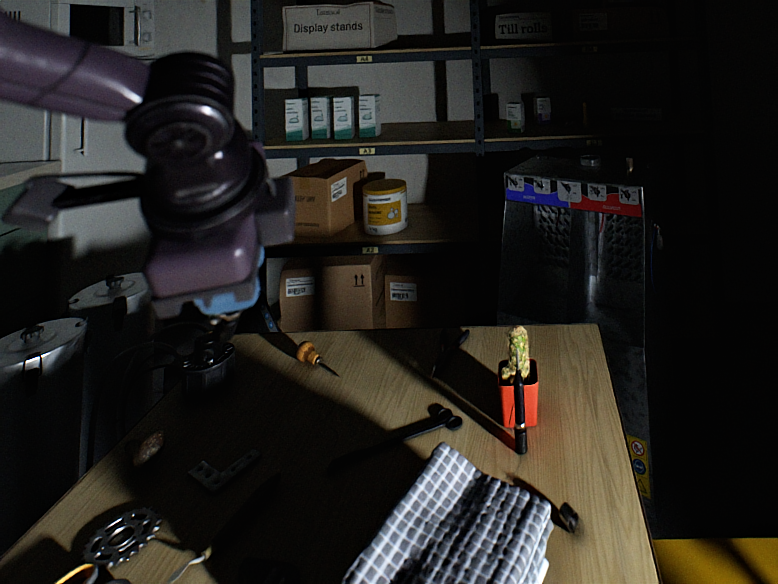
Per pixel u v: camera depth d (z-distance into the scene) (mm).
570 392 761
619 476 619
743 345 1992
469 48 1975
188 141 268
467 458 654
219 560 548
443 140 1956
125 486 646
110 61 257
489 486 545
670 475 1442
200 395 785
